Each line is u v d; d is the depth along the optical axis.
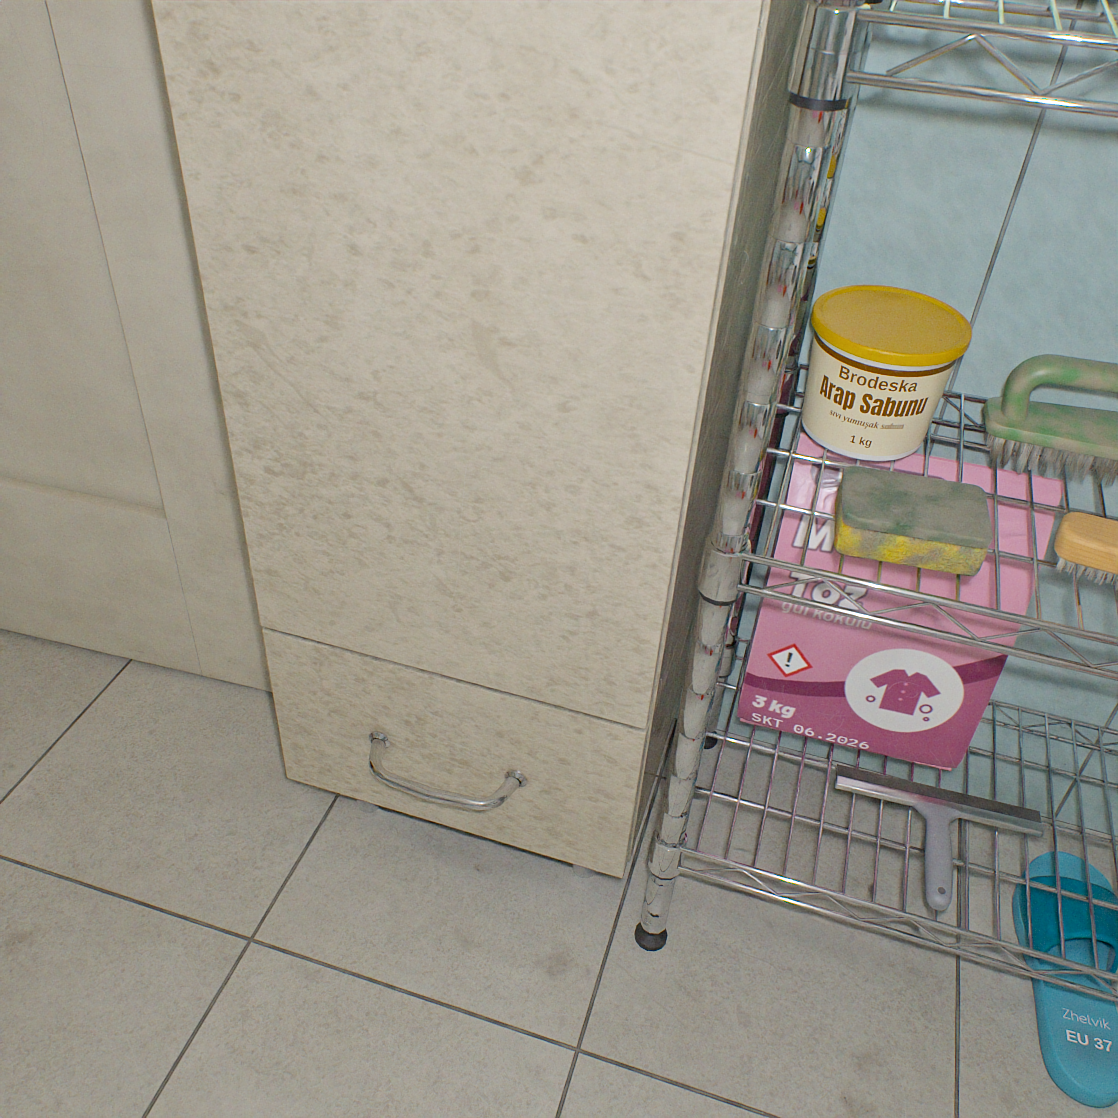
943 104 0.787
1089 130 0.769
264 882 1.066
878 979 1.019
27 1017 0.949
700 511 0.839
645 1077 0.934
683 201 0.577
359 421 0.739
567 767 0.897
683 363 0.635
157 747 1.193
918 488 0.729
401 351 0.693
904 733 0.992
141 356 0.993
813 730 1.022
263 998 0.972
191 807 1.132
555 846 0.970
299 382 0.734
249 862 1.083
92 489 1.141
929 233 0.845
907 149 0.813
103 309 0.989
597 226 0.600
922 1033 0.979
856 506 0.709
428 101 0.587
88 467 1.122
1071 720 1.074
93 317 0.998
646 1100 0.919
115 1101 0.897
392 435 0.737
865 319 0.788
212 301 0.715
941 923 0.884
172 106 0.637
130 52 0.814
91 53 0.822
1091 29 0.733
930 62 0.774
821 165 0.552
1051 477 0.937
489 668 0.852
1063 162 0.786
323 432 0.755
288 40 0.591
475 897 1.064
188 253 0.911
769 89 0.612
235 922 1.030
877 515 0.702
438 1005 0.975
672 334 0.626
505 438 0.709
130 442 1.084
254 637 1.201
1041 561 0.732
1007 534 0.872
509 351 0.667
